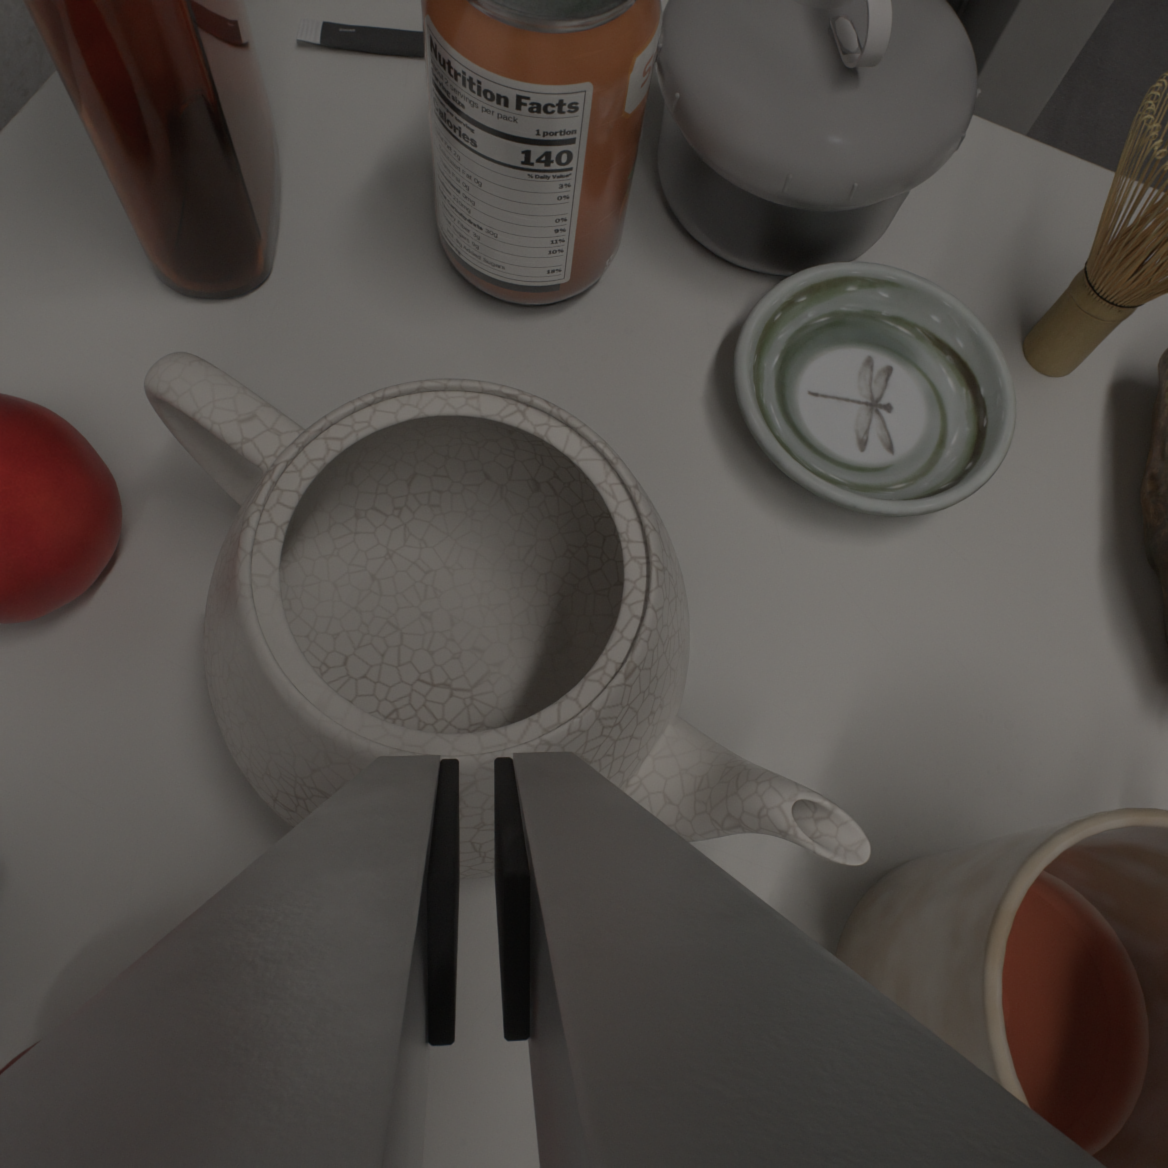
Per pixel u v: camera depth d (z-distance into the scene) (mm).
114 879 265
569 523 303
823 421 333
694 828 234
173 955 54
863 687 309
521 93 254
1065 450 349
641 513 233
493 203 294
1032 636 322
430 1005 73
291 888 65
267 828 274
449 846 78
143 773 276
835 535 327
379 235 351
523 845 79
